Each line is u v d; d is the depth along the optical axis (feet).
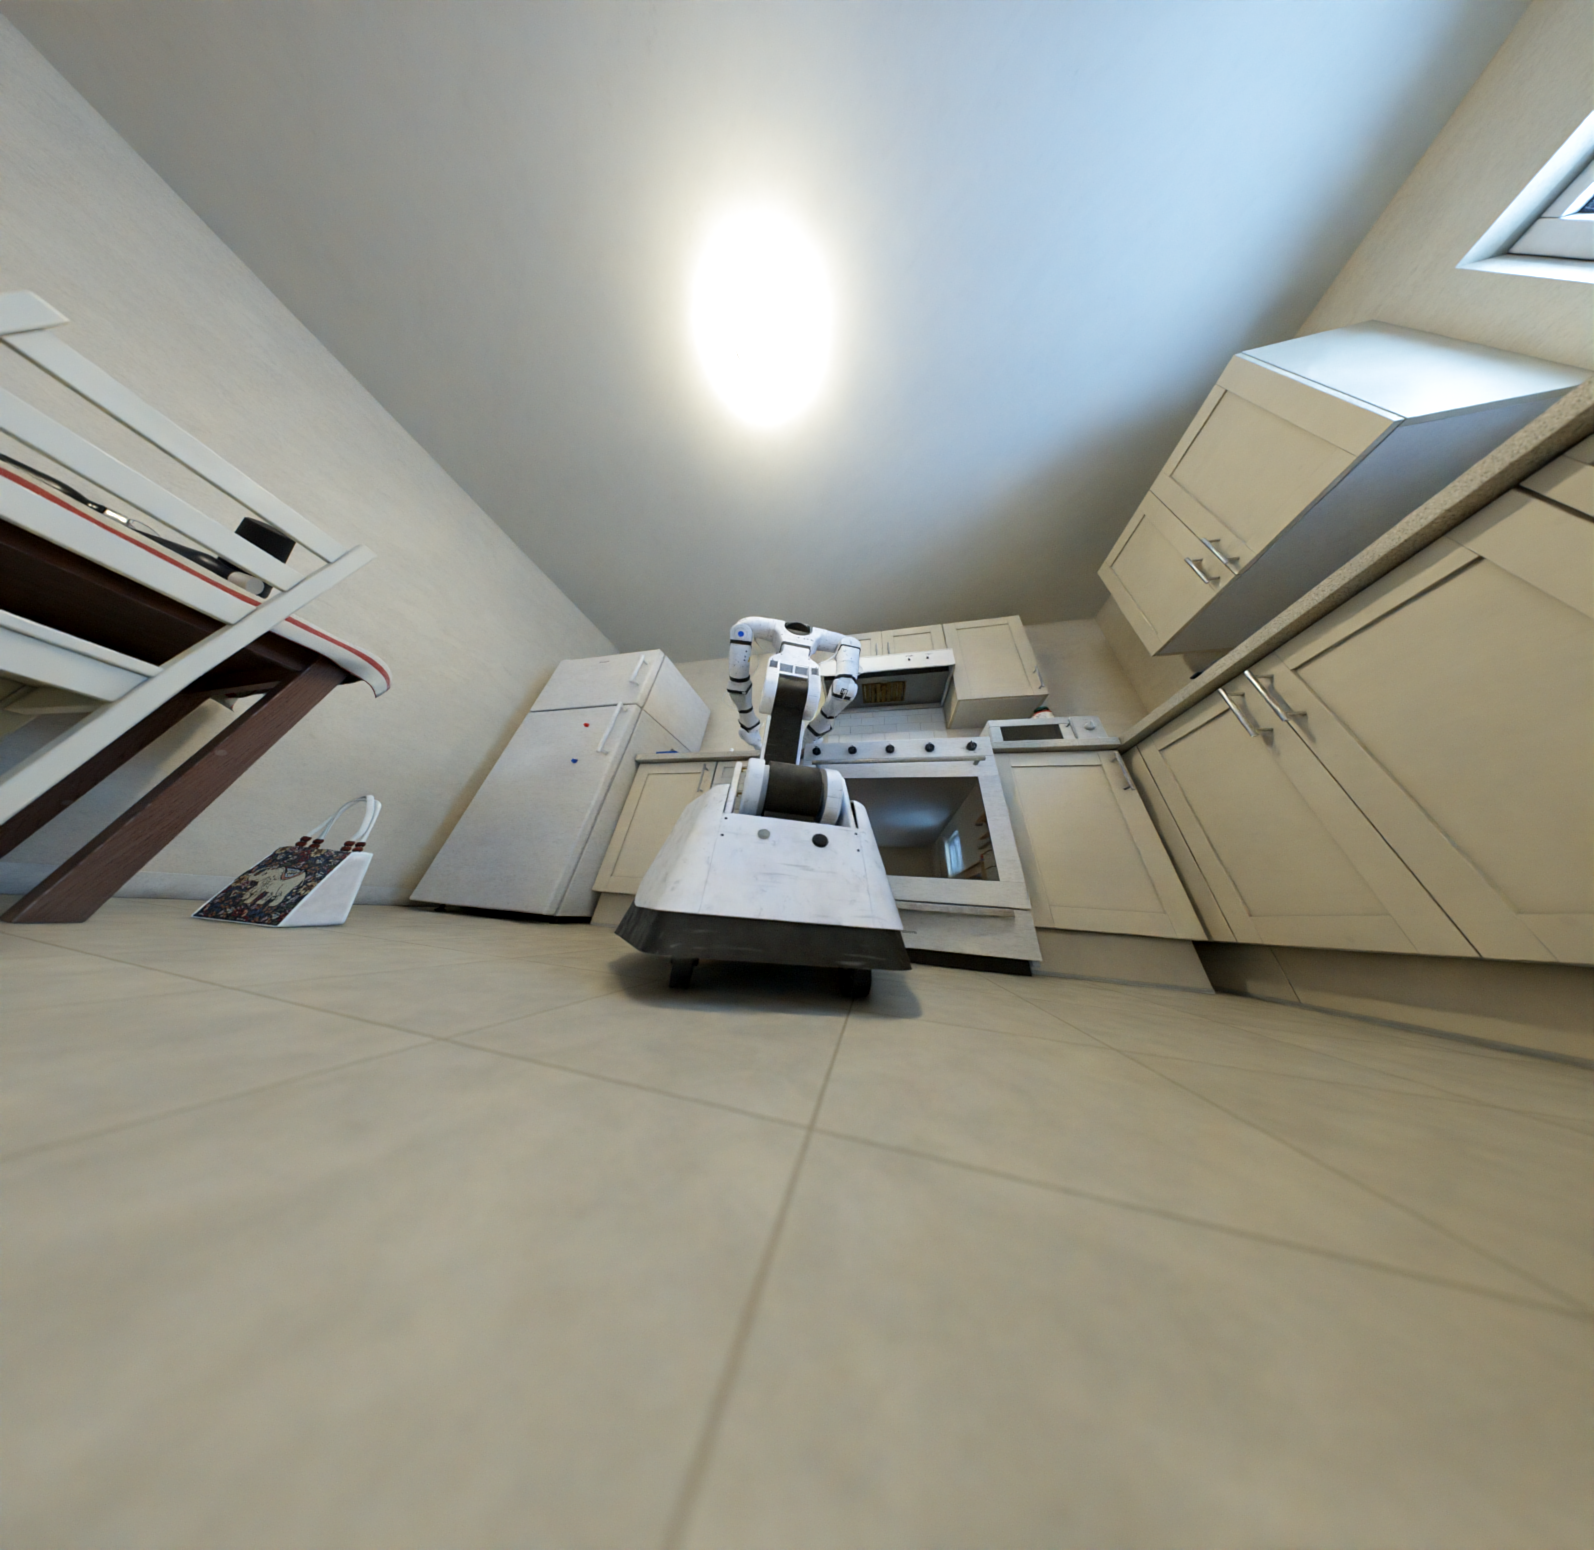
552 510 6.375
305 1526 0.211
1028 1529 0.232
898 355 4.296
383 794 5.044
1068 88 2.869
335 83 3.079
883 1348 0.323
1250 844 2.840
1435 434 2.553
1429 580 1.875
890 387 4.559
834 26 2.734
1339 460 2.805
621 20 2.772
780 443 5.196
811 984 1.971
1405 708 1.990
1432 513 1.778
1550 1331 0.391
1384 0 2.526
